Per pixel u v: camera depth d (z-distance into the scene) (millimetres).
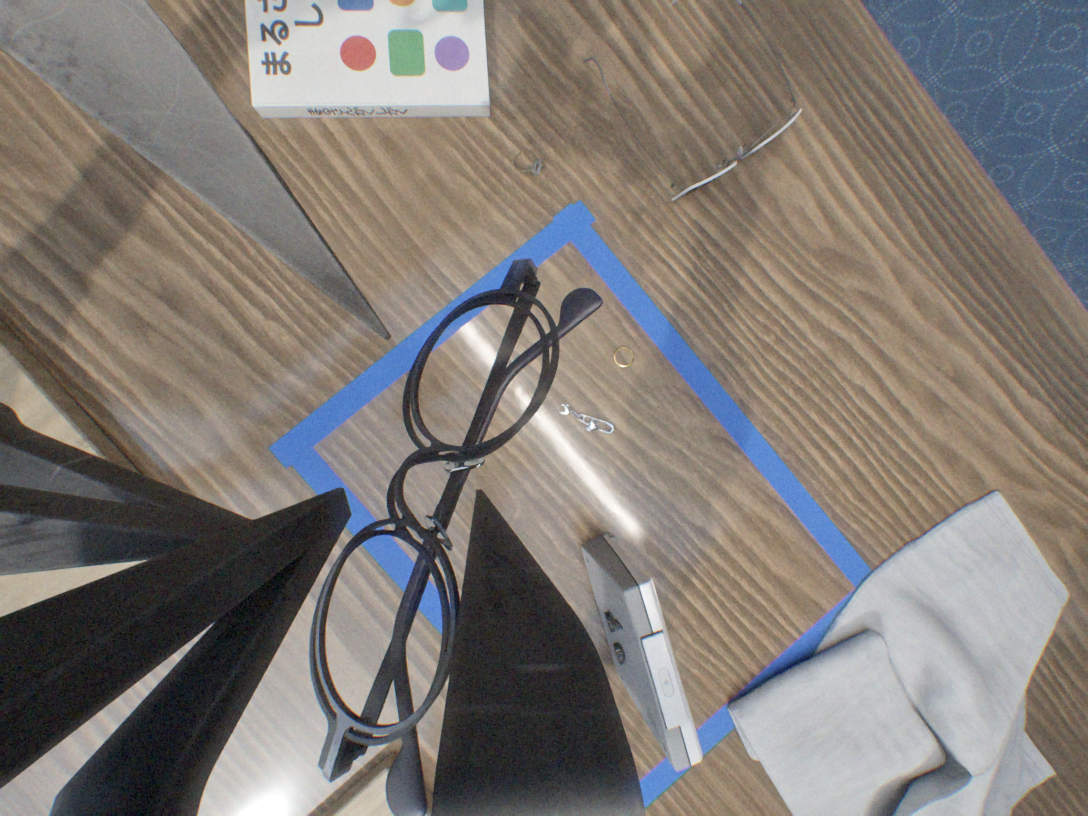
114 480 87
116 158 319
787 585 363
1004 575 361
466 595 64
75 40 56
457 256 339
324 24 318
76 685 50
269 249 75
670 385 354
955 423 375
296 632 330
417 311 337
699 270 356
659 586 353
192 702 72
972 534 369
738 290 358
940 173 373
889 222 369
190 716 70
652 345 352
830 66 364
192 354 323
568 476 347
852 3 366
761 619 361
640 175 351
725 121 357
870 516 368
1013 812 380
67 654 51
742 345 359
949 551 368
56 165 315
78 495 84
